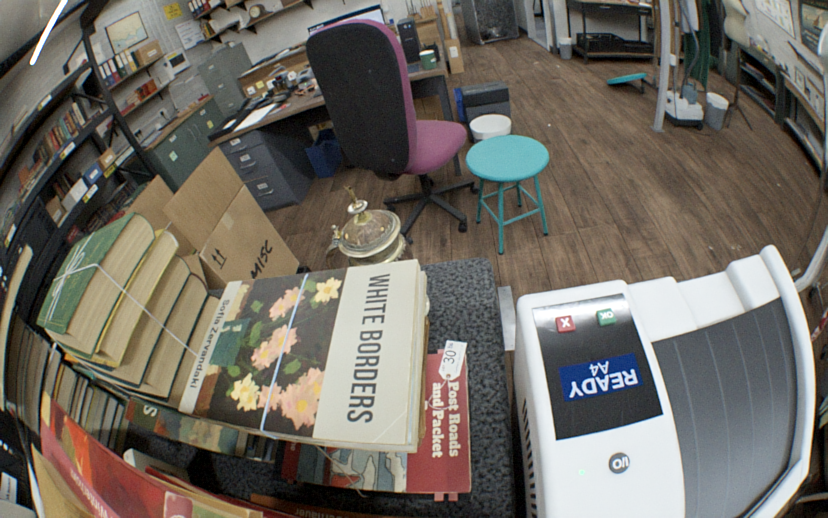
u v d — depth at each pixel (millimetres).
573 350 246
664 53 1512
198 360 298
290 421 233
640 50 2868
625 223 1489
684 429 184
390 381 240
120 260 240
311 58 1143
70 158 1635
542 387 235
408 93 1091
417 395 249
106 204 2001
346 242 425
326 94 1265
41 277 496
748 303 222
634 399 202
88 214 1922
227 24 3329
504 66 3544
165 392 285
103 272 215
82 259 243
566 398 221
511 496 333
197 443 334
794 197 1127
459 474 340
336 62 1086
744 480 113
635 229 1445
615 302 262
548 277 1410
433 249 1709
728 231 1238
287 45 3685
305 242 2035
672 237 1343
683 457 170
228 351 298
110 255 228
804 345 131
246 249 1209
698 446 169
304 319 303
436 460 359
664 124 2017
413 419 230
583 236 1509
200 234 967
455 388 420
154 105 2678
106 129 2052
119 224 254
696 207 1413
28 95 665
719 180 1484
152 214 1130
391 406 226
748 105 2024
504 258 1549
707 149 1704
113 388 433
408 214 1957
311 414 234
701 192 1469
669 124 2005
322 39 1017
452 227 1785
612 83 2513
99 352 212
